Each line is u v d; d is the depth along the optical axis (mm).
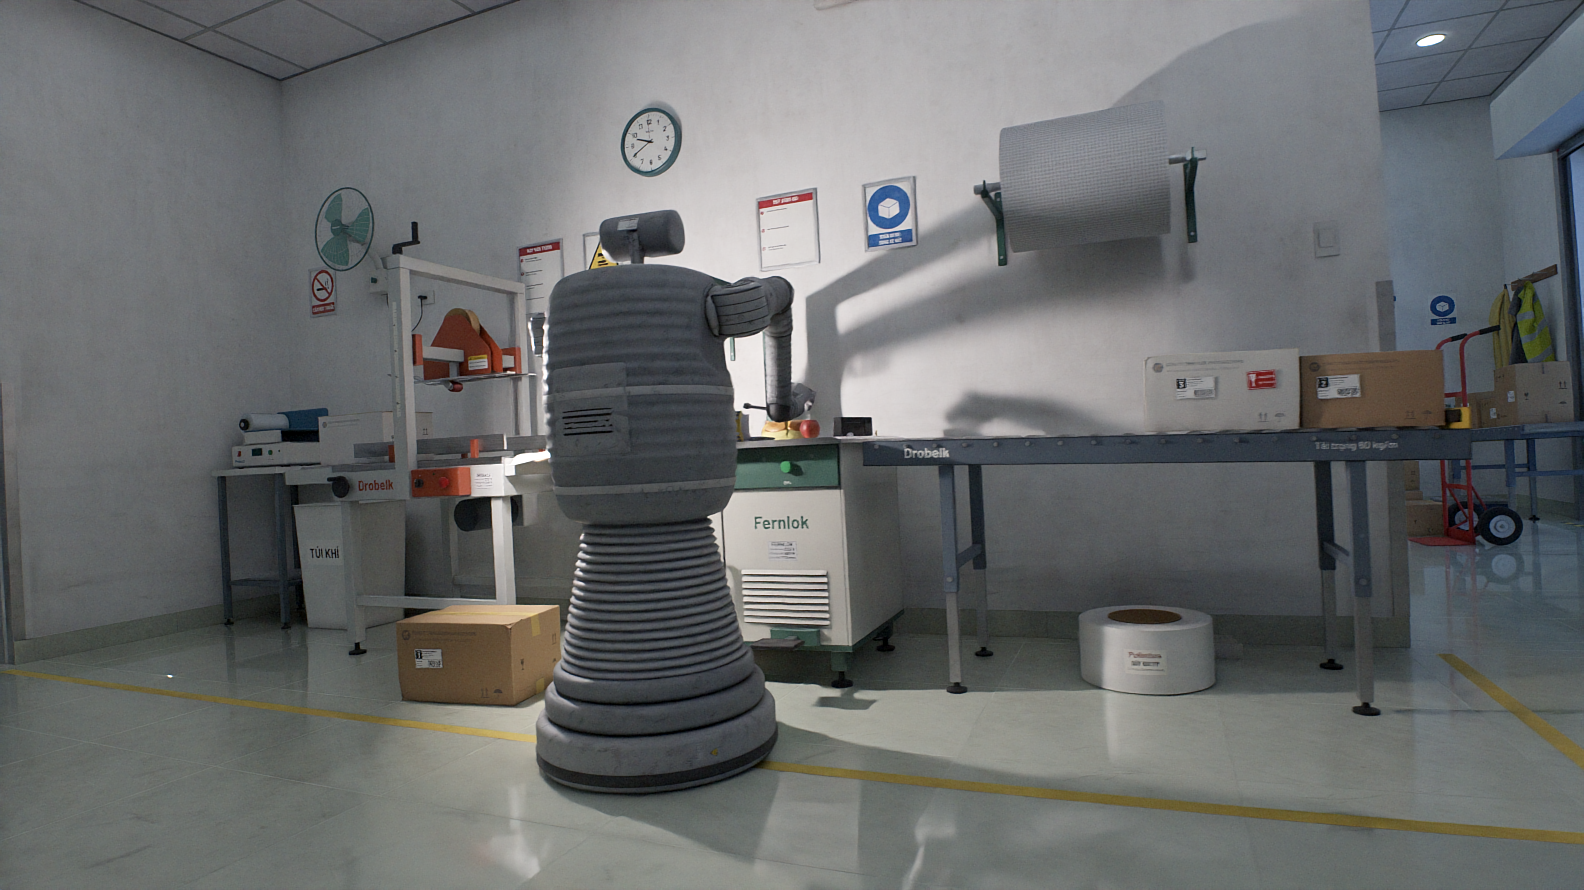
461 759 2157
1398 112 6901
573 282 2018
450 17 4219
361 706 2683
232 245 4484
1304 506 2836
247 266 4558
